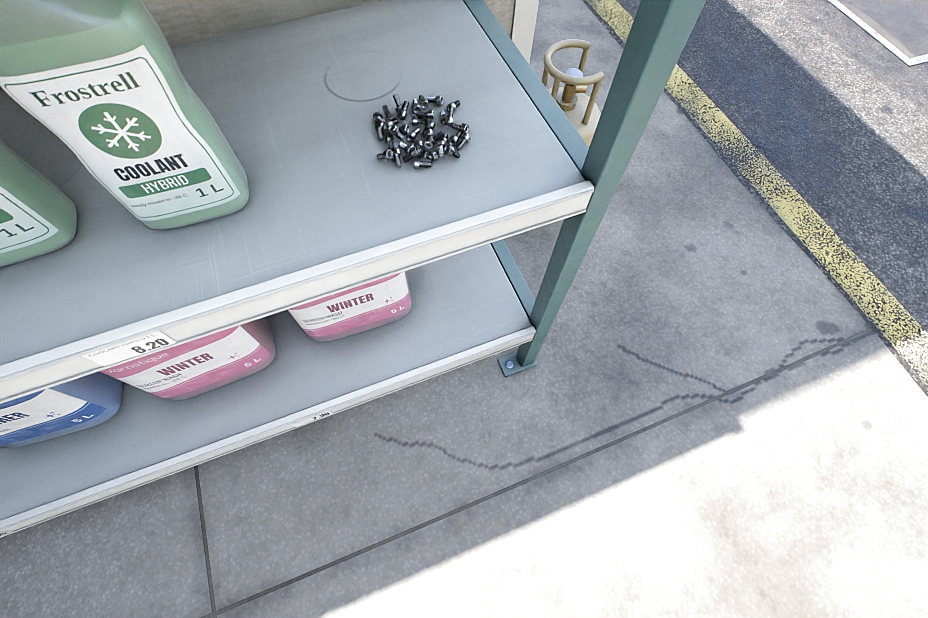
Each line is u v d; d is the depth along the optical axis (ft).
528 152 1.508
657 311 3.279
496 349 2.492
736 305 3.306
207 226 1.360
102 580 2.485
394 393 2.987
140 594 2.457
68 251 1.316
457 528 2.622
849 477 2.760
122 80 0.933
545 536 2.605
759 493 2.717
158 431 2.230
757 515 2.661
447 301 2.575
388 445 2.834
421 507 2.672
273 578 2.499
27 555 2.536
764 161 3.961
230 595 2.460
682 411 2.948
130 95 0.964
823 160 3.990
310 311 2.082
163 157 1.117
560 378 3.042
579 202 1.459
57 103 0.929
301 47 1.759
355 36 1.793
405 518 2.644
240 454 2.802
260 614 2.421
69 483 2.115
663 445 2.844
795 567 2.537
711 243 3.558
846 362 3.107
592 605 2.451
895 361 3.112
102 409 2.148
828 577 2.514
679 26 0.972
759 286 3.381
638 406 2.958
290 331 2.483
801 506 2.684
